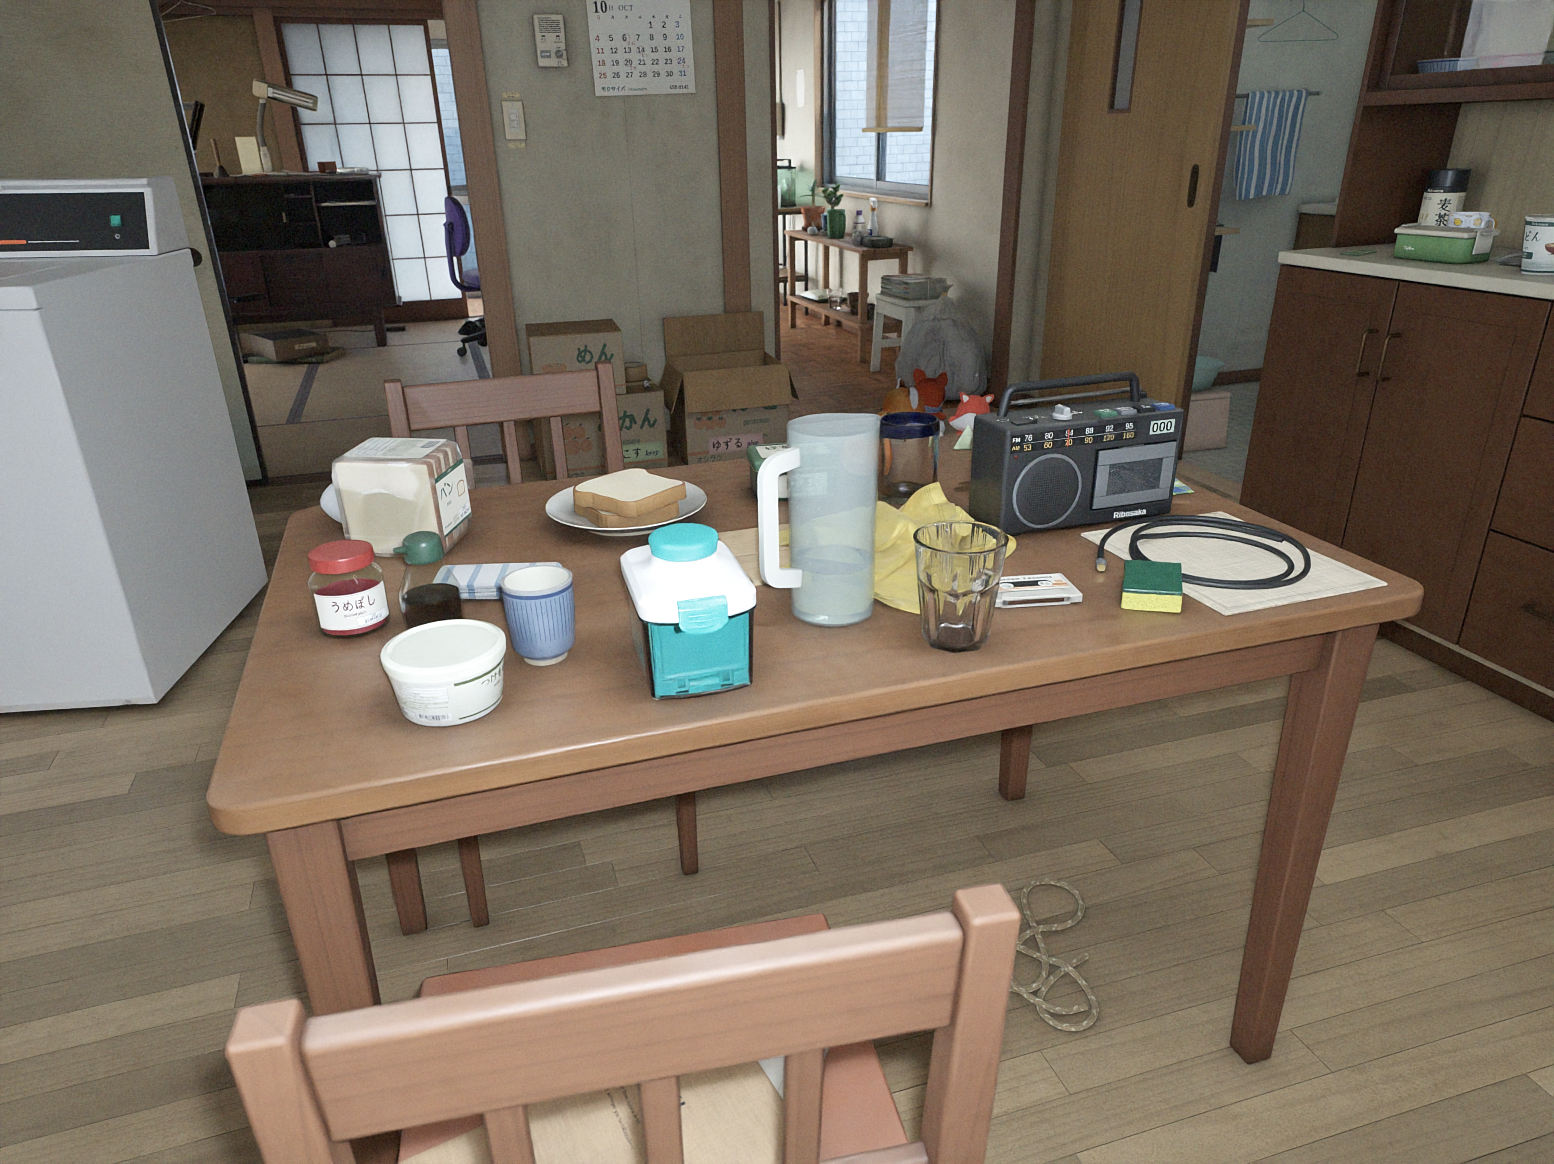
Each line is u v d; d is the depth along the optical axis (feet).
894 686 3.150
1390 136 8.418
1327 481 8.455
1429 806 6.362
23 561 7.238
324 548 3.529
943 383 13.926
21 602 7.352
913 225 18.038
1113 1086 4.576
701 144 12.719
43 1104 4.648
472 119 11.850
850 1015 1.815
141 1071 4.787
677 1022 1.731
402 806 2.977
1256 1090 4.549
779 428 13.167
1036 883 5.752
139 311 7.824
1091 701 3.621
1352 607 3.599
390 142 22.281
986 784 6.653
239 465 9.353
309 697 3.168
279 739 2.952
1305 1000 4.999
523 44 11.765
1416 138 8.498
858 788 6.641
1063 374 14.086
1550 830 6.138
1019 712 3.541
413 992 5.163
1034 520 4.227
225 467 9.075
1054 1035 4.831
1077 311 13.589
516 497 4.860
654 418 12.657
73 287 7.010
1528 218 6.910
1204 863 5.913
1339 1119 4.418
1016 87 13.777
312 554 3.481
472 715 3.001
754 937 3.441
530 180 12.297
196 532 8.492
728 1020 1.755
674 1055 1.772
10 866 6.159
